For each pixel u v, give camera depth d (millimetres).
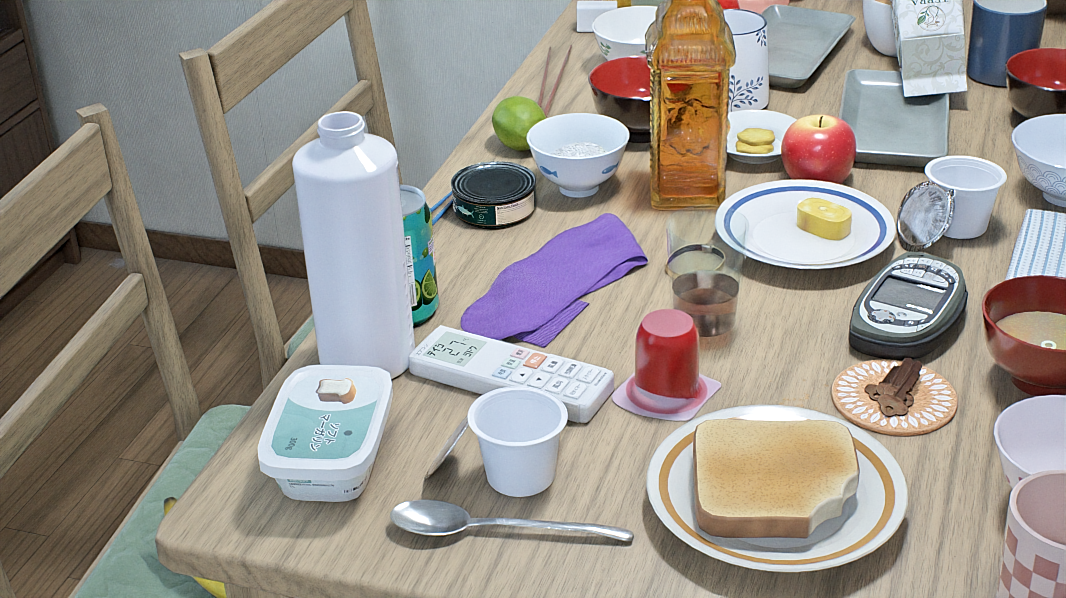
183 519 1113
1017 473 1042
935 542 1062
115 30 2595
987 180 1428
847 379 1224
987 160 1553
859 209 1442
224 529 1102
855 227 1427
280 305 2677
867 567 1042
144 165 2735
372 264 1189
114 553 1479
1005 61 1682
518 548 1072
